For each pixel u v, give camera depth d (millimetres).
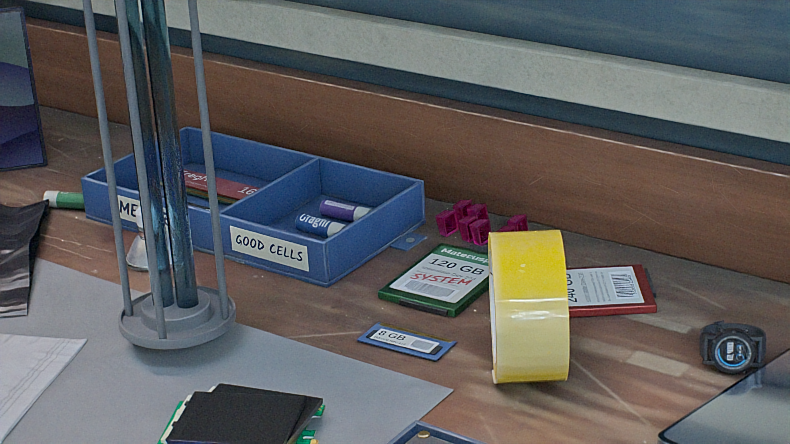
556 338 1030
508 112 1312
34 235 1345
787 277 1196
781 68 1160
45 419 1073
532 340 1030
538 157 1292
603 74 1225
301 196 1365
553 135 1275
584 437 1020
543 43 1276
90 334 1181
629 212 1260
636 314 1167
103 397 1096
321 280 1232
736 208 1200
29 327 1197
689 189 1218
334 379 1102
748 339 1069
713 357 1077
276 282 1247
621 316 1166
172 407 1079
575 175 1277
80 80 1597
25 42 1441
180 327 1122
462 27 1318
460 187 1354
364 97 1380
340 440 1030
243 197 1376
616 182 1256
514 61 1270
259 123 1469
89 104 1603
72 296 1241
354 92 1384
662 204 1238
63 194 1393
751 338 1072
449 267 1239
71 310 1219
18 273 1252
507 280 1031
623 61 1219
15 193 1439
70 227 1364
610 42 1238
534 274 1032
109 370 1127
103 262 1296
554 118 1298
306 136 1439
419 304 1188
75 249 1322
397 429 1039
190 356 1143
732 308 1168
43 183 1457
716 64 1191
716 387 1068
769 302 1174
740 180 1189
